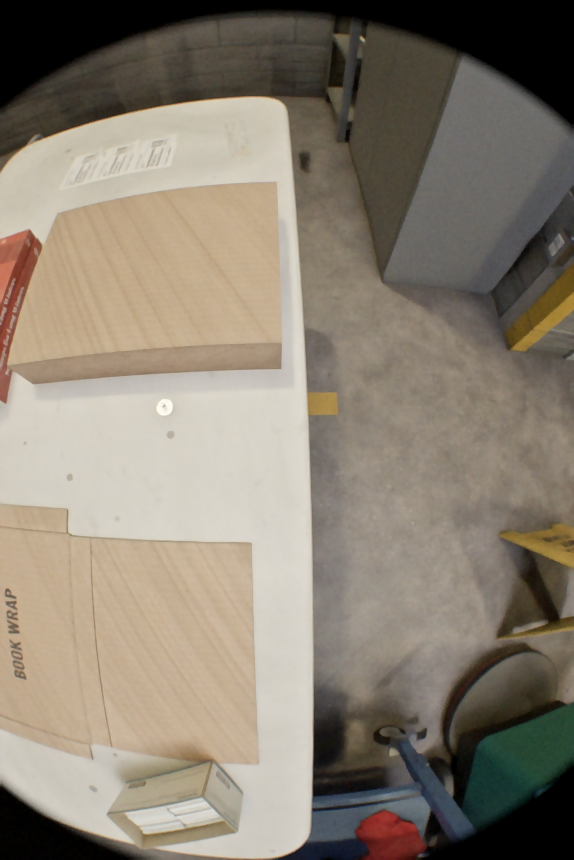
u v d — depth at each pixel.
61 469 0.360
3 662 0.307
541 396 1.165
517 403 1.157
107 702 0.304
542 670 0.871
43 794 0.265
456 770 0.762
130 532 0.347
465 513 1.079
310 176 1.382
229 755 0.294
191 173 0.454
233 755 0.294
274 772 0.291
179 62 1.261
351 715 0.945
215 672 0.316
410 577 1.040
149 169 0.459
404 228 0.959
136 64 1.213
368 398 1.156
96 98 1.391
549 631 0.746
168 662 0.317
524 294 1.036
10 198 0.465
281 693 0.314
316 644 0.999
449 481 1.100
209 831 0.223
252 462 0.362
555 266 0.838
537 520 1.069
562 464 1.110
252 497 0.355
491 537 1.061
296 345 0.388
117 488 0.356
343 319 1.215
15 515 0.346
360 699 0.957
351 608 1.022
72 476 0.359
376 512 1.082
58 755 0.285
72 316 0.336
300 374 0.382
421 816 0.546
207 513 0.352
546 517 1.071
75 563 0.336
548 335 1.048
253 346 0.332
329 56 1.235
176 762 0.292
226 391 0.377
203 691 0.311
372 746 0.915
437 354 1.191
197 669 0.316
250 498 0.355
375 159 1.076
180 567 0.338
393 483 1.100
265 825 0.271
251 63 1.324
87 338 0.330
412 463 1.113
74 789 0.273
